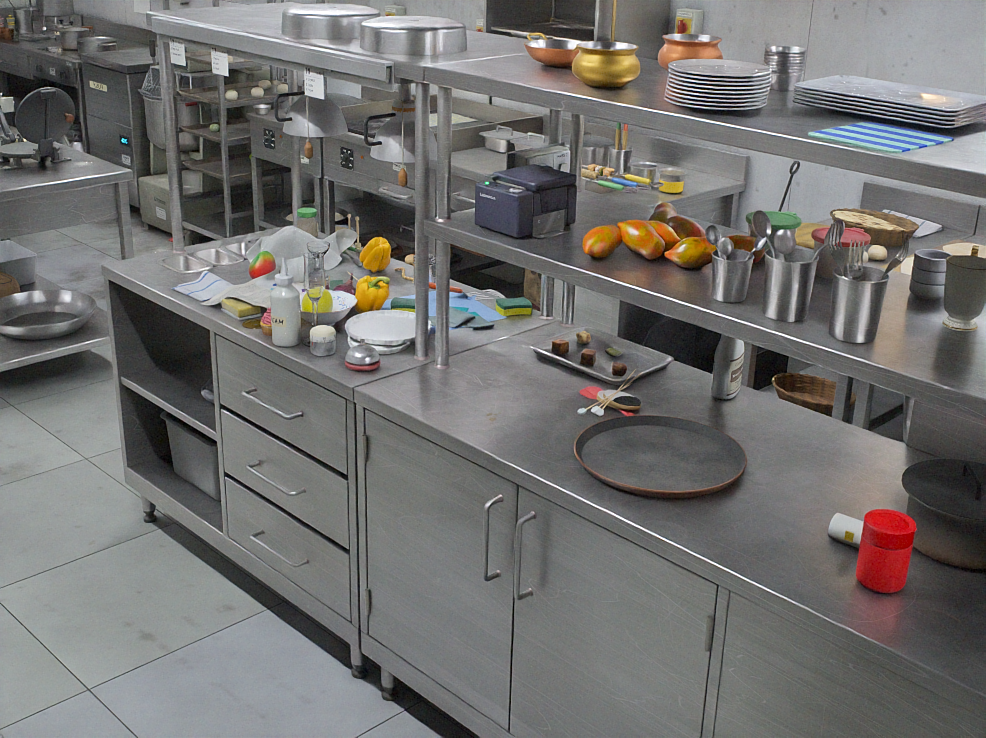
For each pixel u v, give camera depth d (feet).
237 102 19.324
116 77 22.202
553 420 8.663
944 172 6.075
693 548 7.068
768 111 7.336
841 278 6.813
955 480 7.125
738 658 6.985
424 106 8.897
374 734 9.698
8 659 10.481
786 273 7.091
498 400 8.960
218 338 10.432
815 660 6.581
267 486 10.460
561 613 8.039
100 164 15.486
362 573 9.696
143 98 21.297
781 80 7.989
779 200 15.281
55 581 11.623
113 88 22.388
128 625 10.988
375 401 8.947
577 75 7.948
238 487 10.842
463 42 9.346
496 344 10.004
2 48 25.291
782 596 6.626
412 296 11.058
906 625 6.398
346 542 9.754
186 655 10.597
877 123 6.999
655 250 8.197
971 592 6.710
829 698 6.577
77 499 13.112
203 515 11.614
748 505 7.568
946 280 7.122
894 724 6.308
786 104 7.574
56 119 14.951
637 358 9.782
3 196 14.204
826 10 14.173
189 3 23.985
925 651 6.186
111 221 23.110
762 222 7.334
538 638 8.283
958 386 6.365
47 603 11.279
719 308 7.409
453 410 8.776
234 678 10.316
